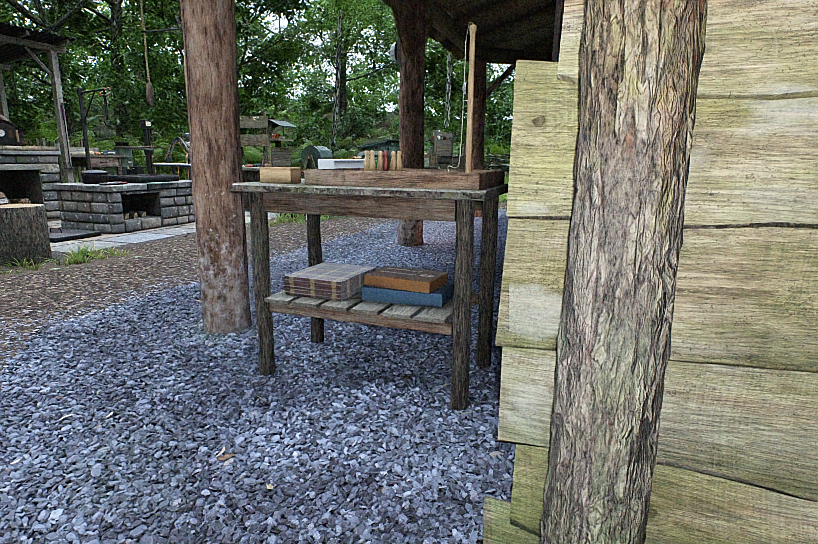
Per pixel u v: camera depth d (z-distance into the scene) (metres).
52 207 6.609
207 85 2.204
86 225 5.458
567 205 0.780
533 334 0.840
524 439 0.882
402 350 2.233
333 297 1.870
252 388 1.850
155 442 1.510
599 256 0.656
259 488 1.297
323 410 1.716
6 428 1.588
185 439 1.521
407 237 4.797
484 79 6.831
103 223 5.384
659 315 0.652
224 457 1.427
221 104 2.240
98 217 5.369
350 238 5.242
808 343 0.710
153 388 1.872
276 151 9.556
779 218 0.689
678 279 0.754
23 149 6.214
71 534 1.134
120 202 5.375
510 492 1.291
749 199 0.698
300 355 2.166
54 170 6.594
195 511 1.212
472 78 1.537
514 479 0.912
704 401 0.777
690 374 0.779
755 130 0.686
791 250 0.701
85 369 2.002
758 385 0.750
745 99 0.684
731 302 0.735
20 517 1.204
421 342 2.342
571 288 0.703
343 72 30.589
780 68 0.657
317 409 1.710
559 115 0.767
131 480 1.339
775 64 0.658
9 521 1.186
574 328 0.699
